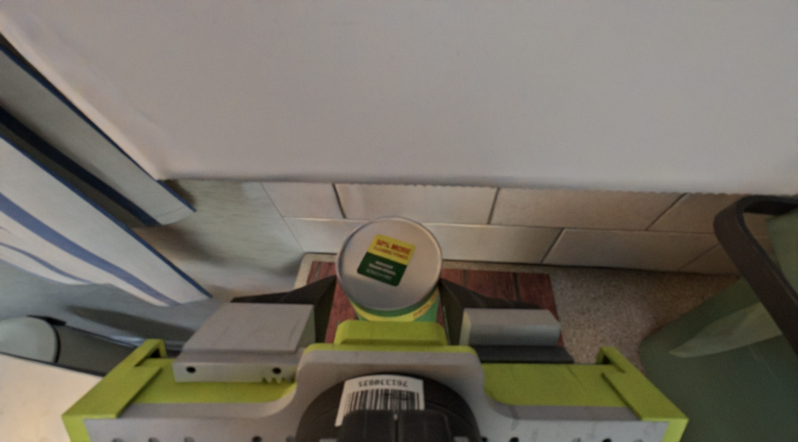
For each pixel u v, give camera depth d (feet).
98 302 2.458
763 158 0.266
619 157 0.279
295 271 1.579
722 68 0.210
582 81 0.226
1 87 0.640
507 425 0.309
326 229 1.169
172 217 1.051
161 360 0.359
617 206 0.903
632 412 0.322
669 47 0.203
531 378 0.358
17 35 0.241
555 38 0.204
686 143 0.260
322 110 0.269
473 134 0.274
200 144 0.318
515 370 0.369
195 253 1.523
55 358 2.185
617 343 1.039
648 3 0.185
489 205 0.957
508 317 0.413
